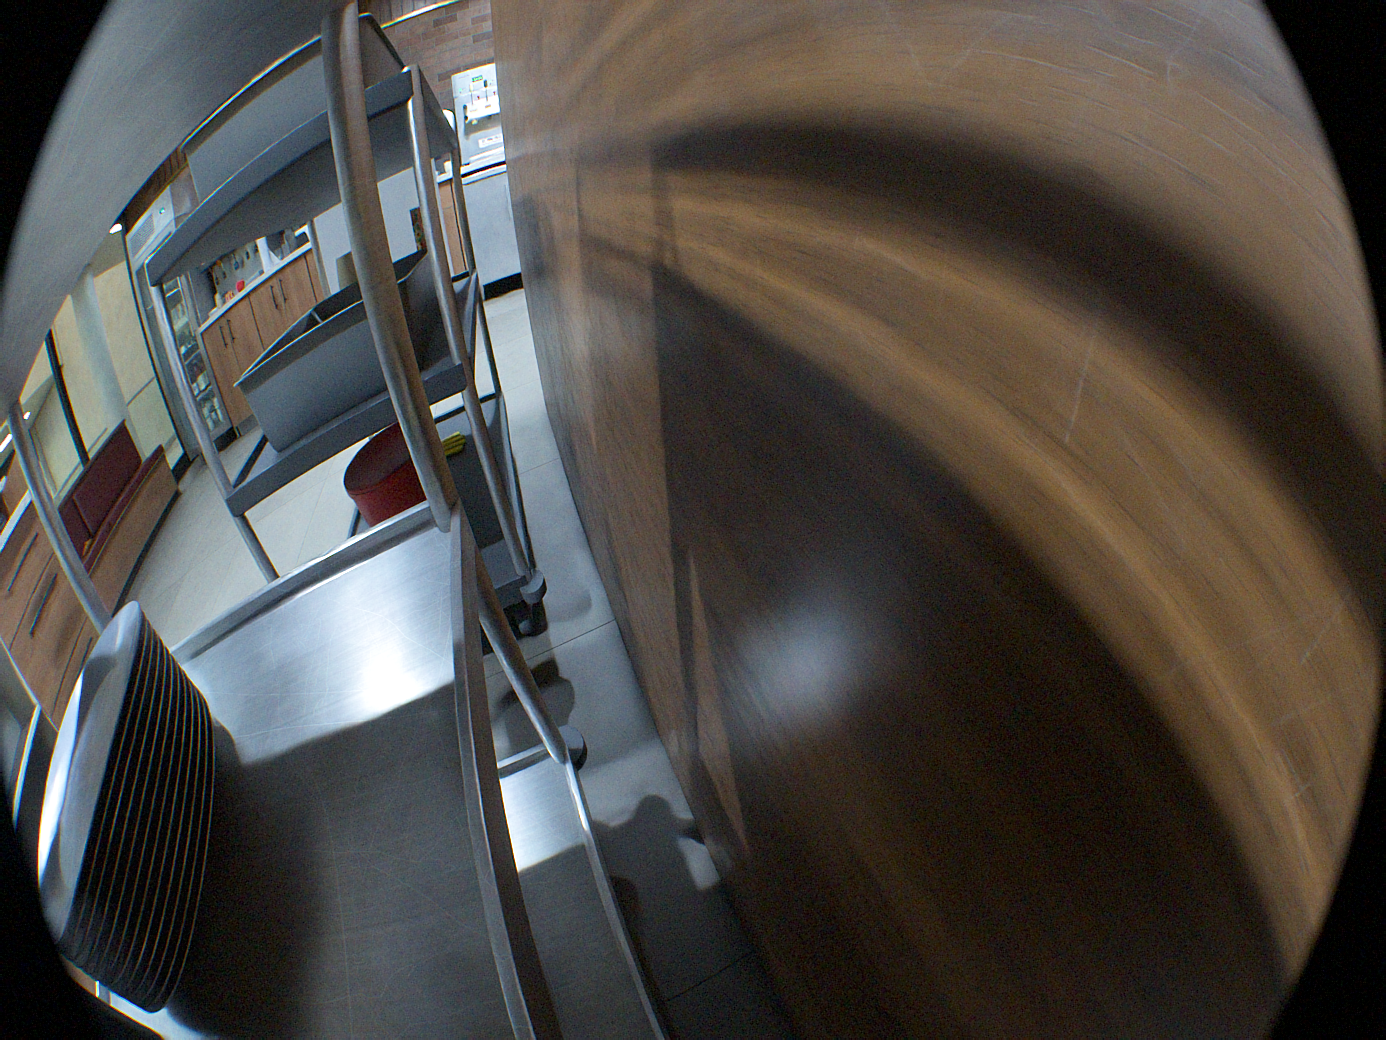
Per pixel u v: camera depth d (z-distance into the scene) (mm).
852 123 66
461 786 167
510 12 414
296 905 107
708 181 122
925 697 93
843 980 185
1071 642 51
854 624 117
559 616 906
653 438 263
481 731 185
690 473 216
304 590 249
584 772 678
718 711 289
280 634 220
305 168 305
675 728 510
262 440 497
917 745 99
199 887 73
